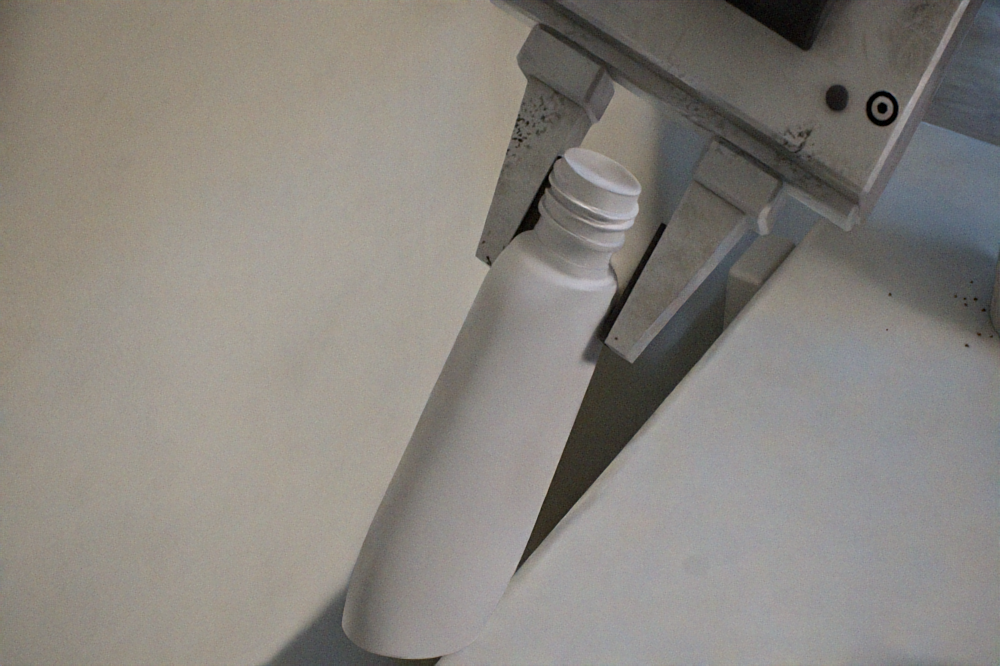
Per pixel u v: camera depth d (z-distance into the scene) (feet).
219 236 2.911
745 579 3.244
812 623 3.167
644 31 1.771
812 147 1.738
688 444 3.511
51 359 2.649
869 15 1.741
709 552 3.293
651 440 3.517
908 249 4.007
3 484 2.629
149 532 2.959
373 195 3.255
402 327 3.457
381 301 3.371
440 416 1.795
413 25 3.217
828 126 1.738
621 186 1.758
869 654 3.114
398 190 3.319
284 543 3.309
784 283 3.902
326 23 3.000
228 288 2.968
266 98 2.919
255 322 3.056
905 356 3.726
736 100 1.752
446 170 3.441
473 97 3.452
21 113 2.464
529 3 1.842
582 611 3.179
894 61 1.734
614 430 4.403
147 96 2.675
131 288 2.761
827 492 3.418
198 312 2.917
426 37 3.262
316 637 3.490
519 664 3.084
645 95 1.838
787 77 1.747
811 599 3.210
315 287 3.178
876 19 1.740
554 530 3.345
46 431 2.680
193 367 2.944
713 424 3.556
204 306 2.926
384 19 3.137
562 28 1.835
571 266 1.765
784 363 3.701
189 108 2.764
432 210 3.437
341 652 3.585
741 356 3.714
